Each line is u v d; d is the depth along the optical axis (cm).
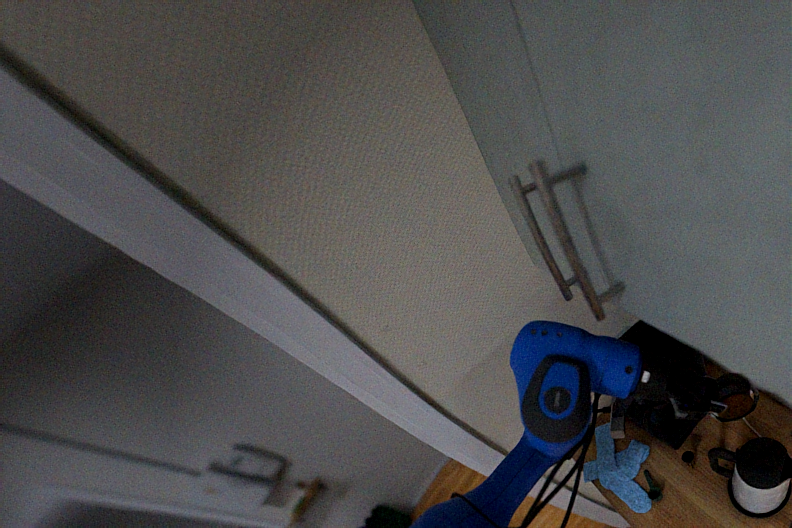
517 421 58.7
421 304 25.2
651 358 37.2
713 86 6.0
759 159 8.3
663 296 21.4
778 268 12.6
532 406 23.6
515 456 29.2
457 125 13.0
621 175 12.7
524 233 32.4
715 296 17.4
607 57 5.4
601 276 26.1
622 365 33.2
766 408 86.3
